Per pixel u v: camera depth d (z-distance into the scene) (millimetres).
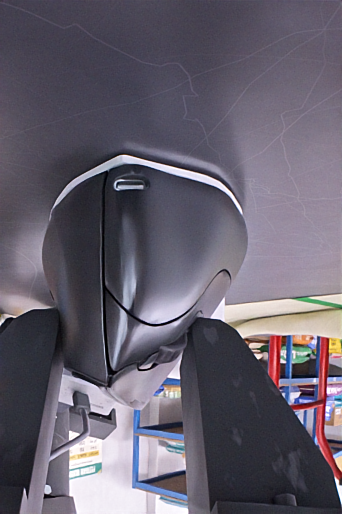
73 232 124
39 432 118
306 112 85
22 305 431
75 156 114
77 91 83
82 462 3448
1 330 412
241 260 152
